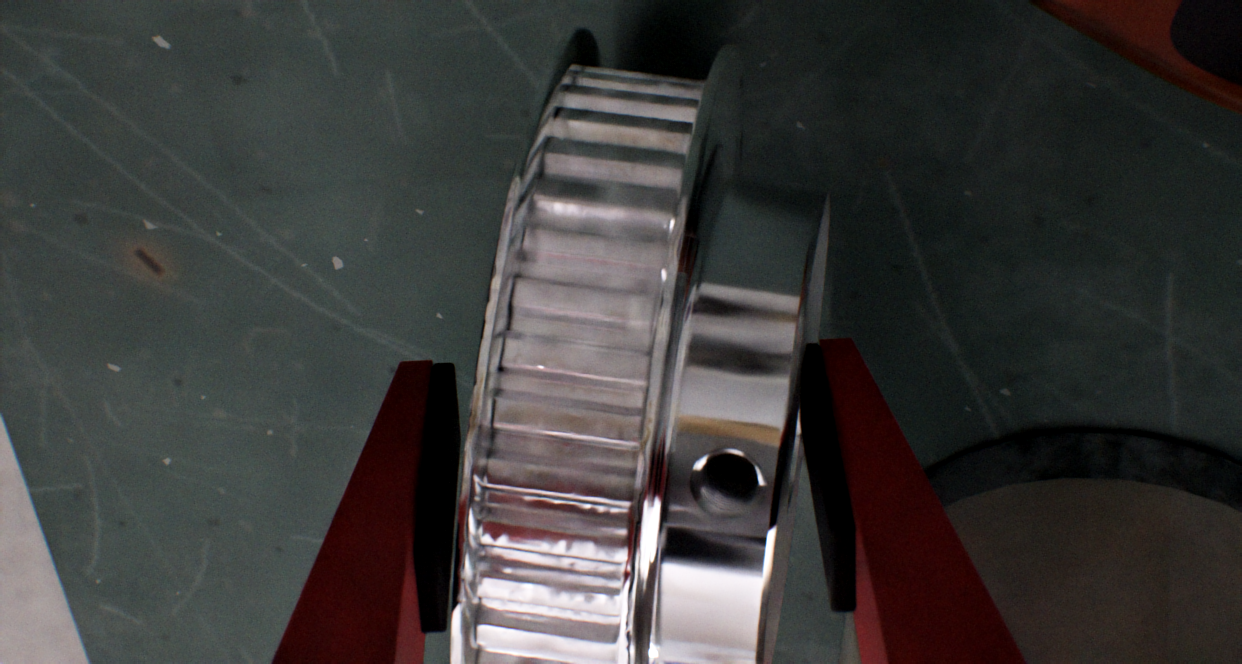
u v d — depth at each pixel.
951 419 0.276
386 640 0.184
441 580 0.201
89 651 0.328
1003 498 0.268
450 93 0.260
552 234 0.208
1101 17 0.213
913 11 0.244
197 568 0.314
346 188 0.271
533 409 0.205
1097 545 0.259
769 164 0.259
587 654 0.210
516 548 0.207
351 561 0.195
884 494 0.200
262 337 0.287
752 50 0.250
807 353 0.226
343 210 0.273
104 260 0.284
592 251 0.208
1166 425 0.271
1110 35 0.216
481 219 0.270
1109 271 0.259
